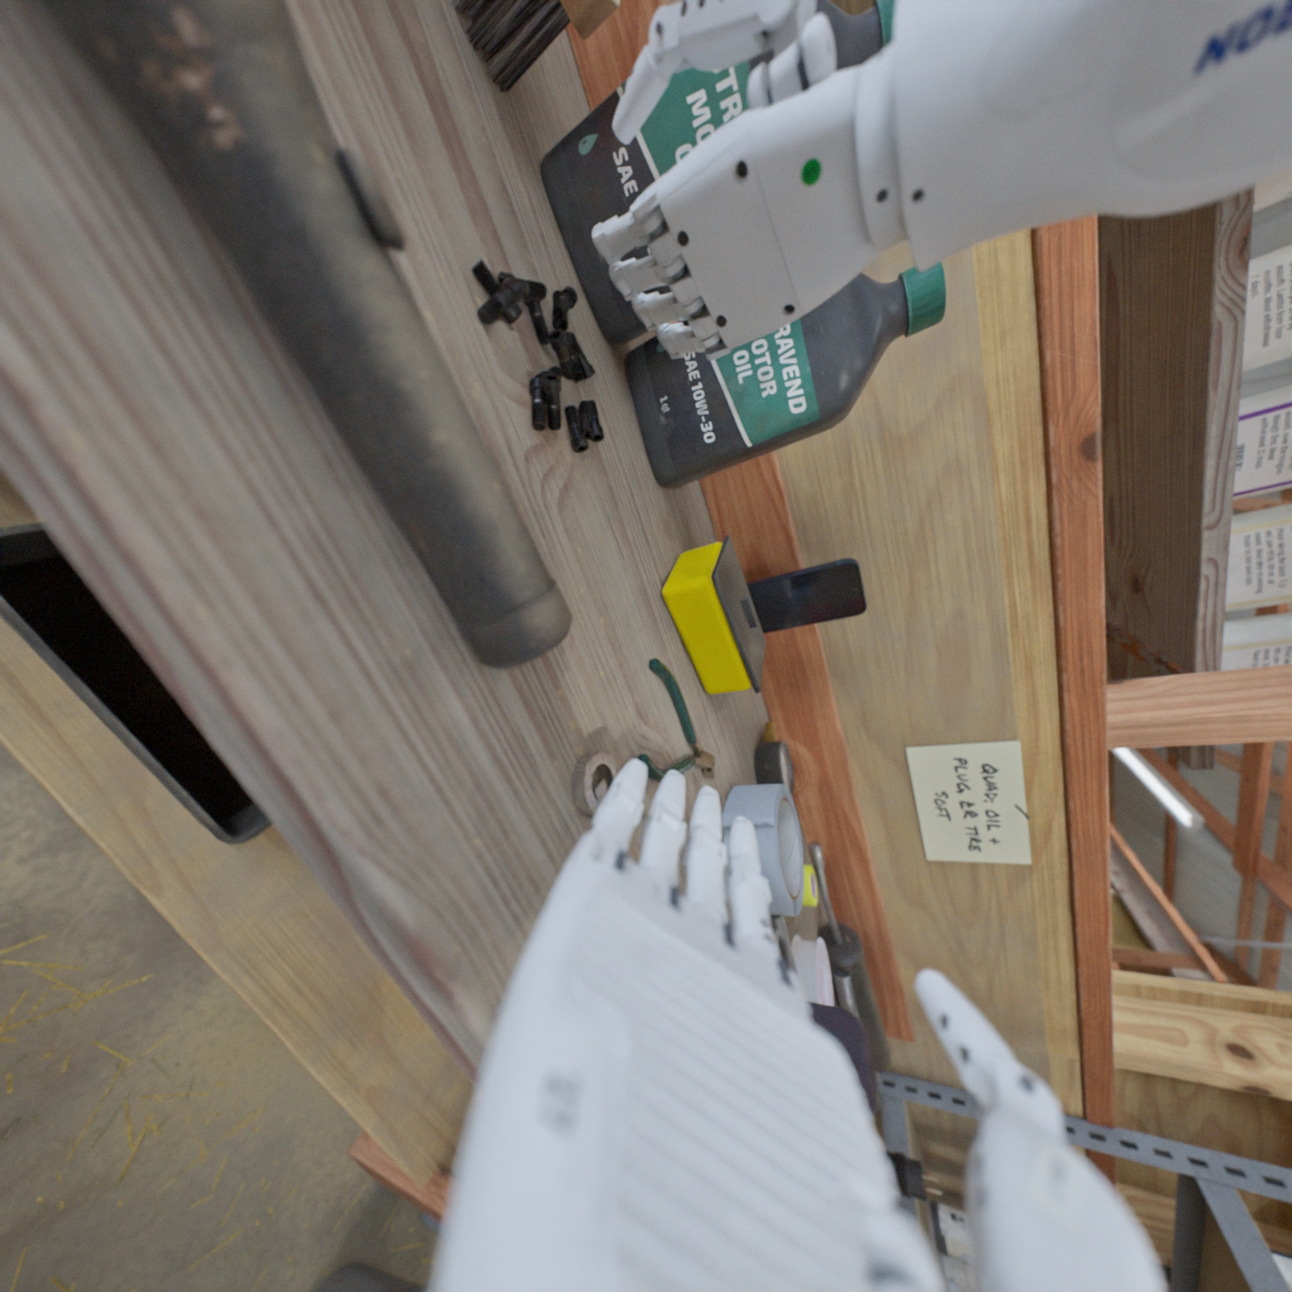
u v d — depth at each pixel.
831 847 0.656
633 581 0.309
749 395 0.328
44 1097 0.554
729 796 0.400
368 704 0.134
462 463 0.132
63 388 0.091
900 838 0.632
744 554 0.521
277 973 0.610
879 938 0.698
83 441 0.092
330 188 0.106
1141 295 0.477
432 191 0.199
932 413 0.422
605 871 0.114
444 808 0.150
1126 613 0.620
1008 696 0.502
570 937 0.090
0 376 0.087
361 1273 0.759
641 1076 0.067
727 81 0.243
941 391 0.413
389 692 0.140
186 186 0.105
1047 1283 0.068
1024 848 0.567
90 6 0.086
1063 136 0.118
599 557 0.273
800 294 0.201
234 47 0.093
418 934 0.135
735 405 0.333
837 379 0.305
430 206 0.196
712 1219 0.056
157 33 0.088
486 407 0.205
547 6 0.236
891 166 0.148
